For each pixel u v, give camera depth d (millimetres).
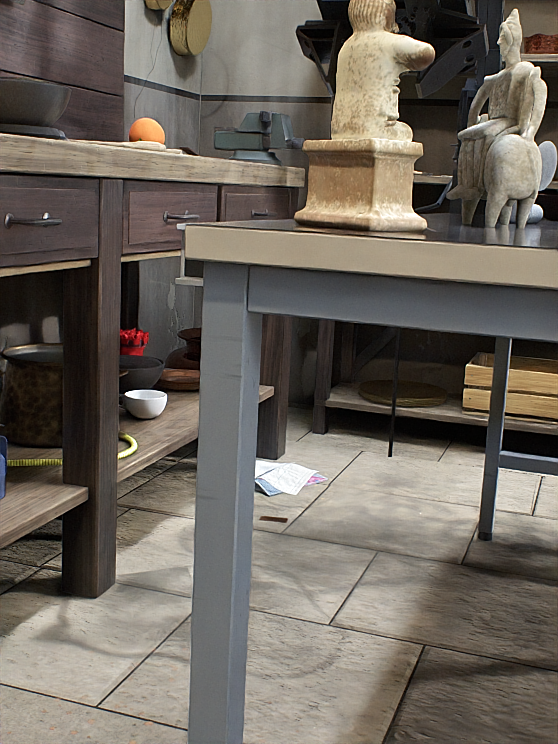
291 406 3518
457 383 3327
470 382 2990
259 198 2433
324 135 3337
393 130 678
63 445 1793
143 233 1846
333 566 2049
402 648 1696
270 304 629
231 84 3418
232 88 3419
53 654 1611
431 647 1707
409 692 1550
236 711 708
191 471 2671
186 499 2433
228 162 2191
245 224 661
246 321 639
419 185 3258
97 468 1779
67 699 1482
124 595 1853
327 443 3038
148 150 1819
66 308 1742
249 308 635
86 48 2663
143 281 3195
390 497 2532
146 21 3020
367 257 590
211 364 651
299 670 1600
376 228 657
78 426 1776
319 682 1564
